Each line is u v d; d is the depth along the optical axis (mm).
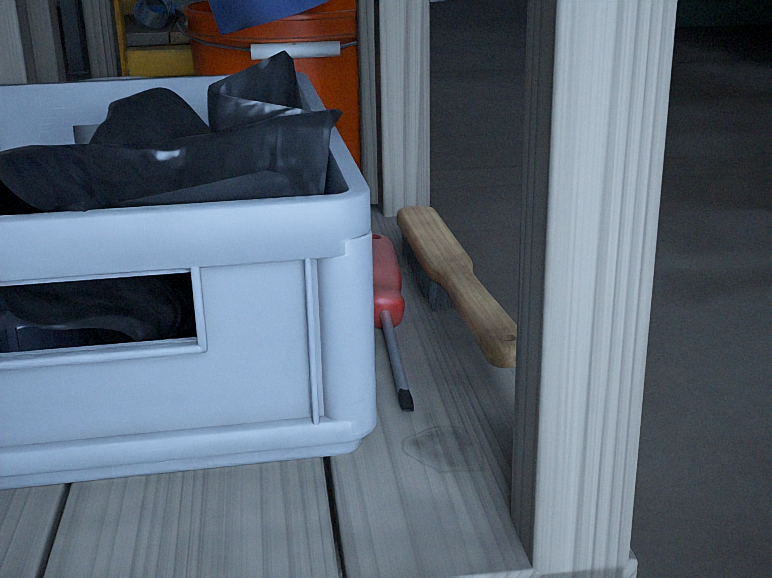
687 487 691
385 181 813
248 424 454
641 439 752
